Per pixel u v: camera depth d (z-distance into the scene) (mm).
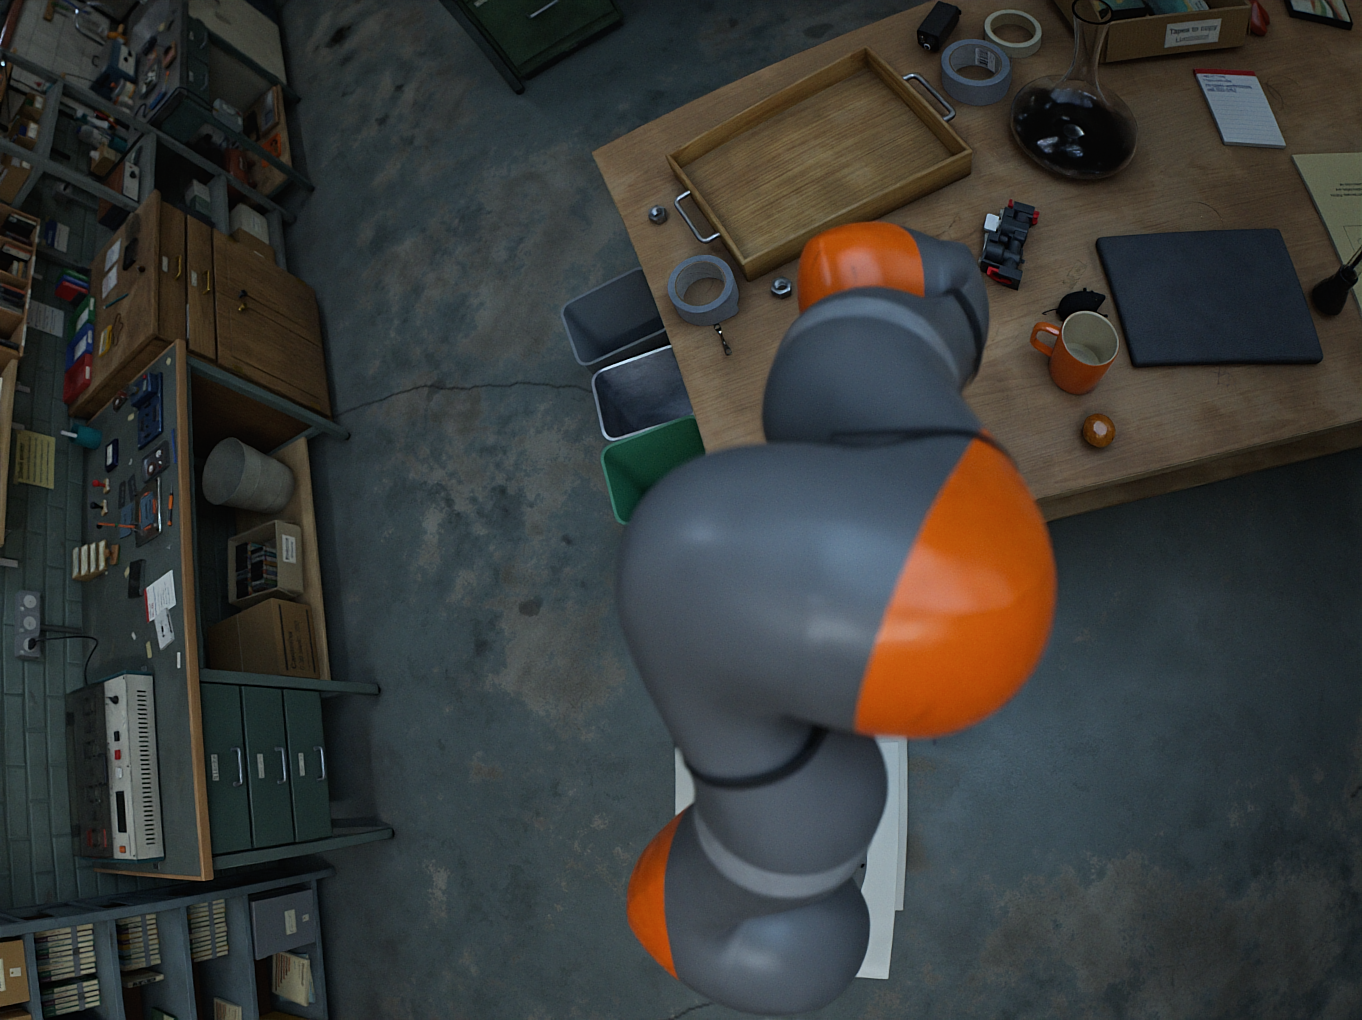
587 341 1558
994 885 1016
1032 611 176
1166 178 326
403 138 2338
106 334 2056
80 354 2152
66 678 2124
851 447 284
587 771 1786
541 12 1565
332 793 2469
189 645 1722
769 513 241
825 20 1126
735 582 254
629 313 1470
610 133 1695
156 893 2178
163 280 1946
